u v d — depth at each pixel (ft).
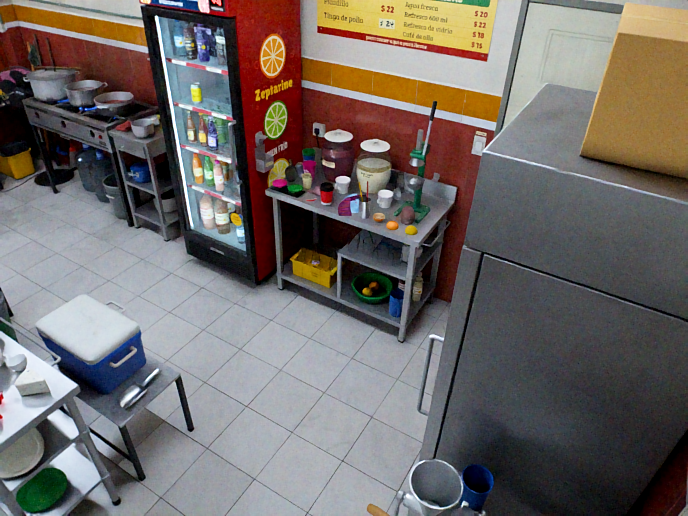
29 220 14.567
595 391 4.130
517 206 3.693
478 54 8.968
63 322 7.793
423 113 10.090
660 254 3.320
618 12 7.548
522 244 3.823
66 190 16.083
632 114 3.301
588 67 8.147
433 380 10.171
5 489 5.931
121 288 12.203
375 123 10.784
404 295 10.265
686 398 3.728
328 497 8.106
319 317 11.591
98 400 7.697
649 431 4.043
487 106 9.344
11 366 6.279
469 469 5.100
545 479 4.955
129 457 8.045
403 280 11.117
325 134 10.731
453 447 5.459
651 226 3.264
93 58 14.664
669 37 3.031
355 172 11.514
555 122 4.148
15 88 14.544
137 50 13.519
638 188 3.216
